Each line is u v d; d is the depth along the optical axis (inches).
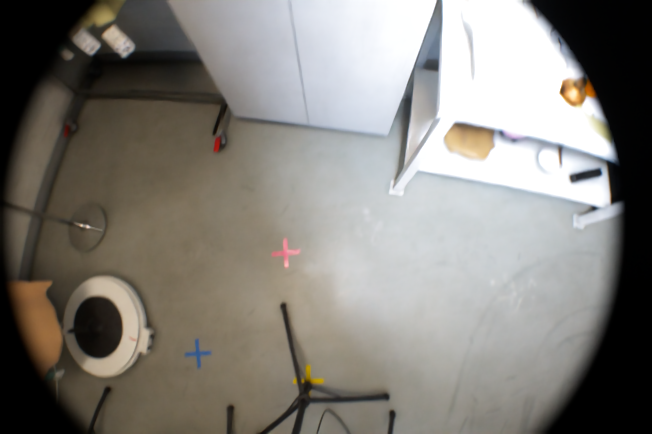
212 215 54.96
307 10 28.68
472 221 50.94
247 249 53.11
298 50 35.07
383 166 54.28
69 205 58.25
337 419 46.12
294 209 53.94
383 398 45.14
